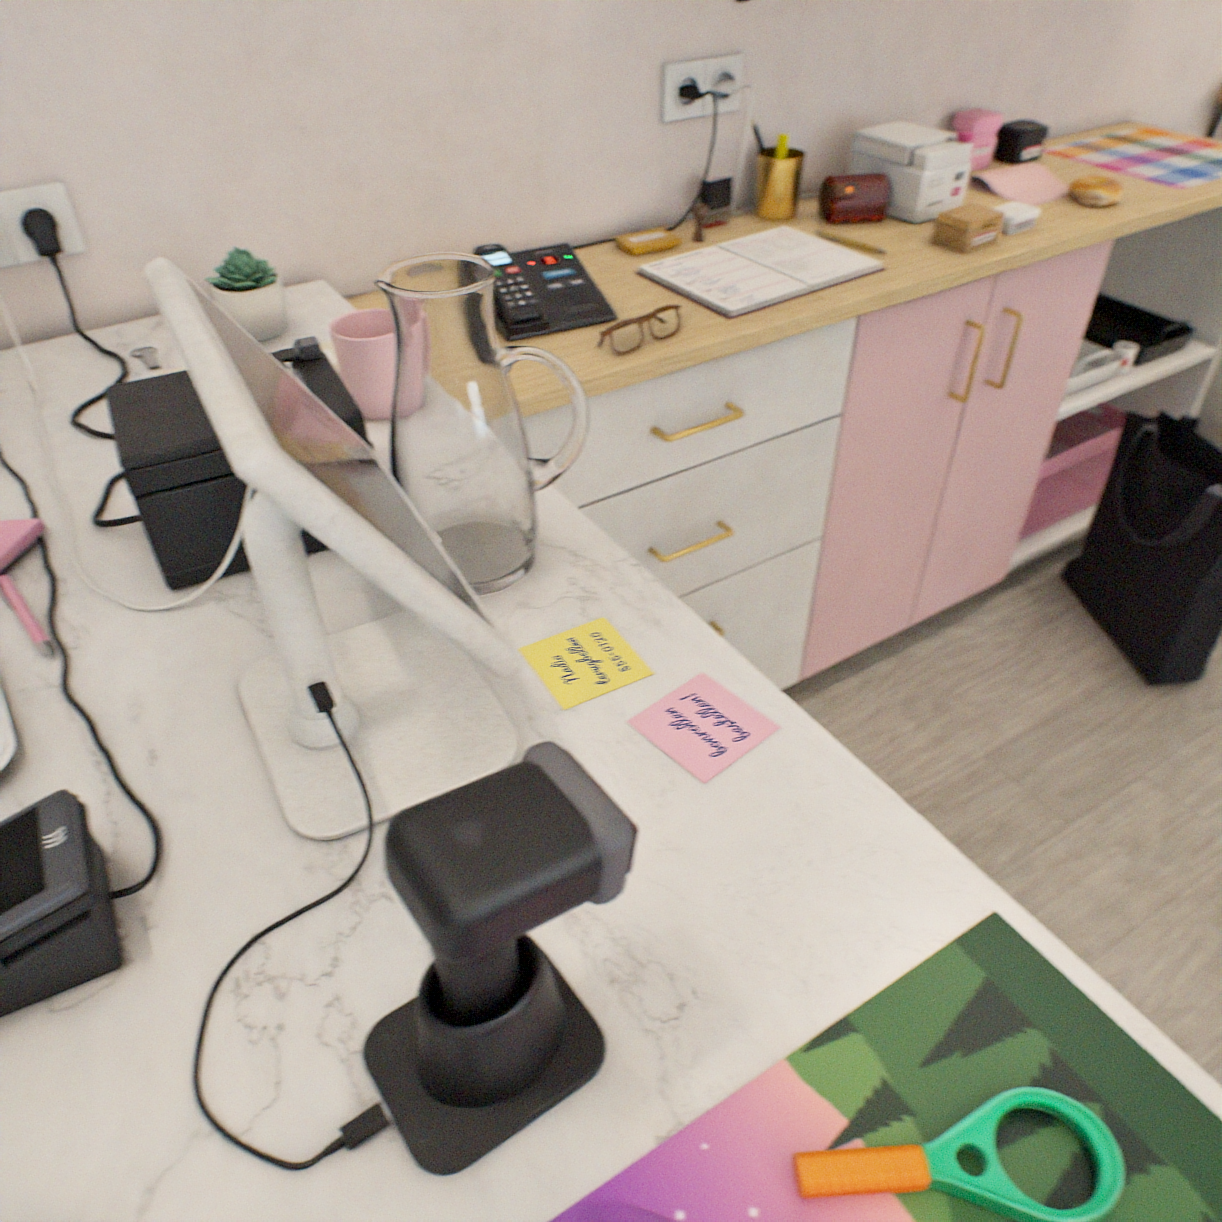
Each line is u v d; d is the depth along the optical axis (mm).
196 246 1250
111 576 819
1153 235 2154
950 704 1946
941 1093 480
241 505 780
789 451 1488
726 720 679
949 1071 488
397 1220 440
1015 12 1784
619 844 401
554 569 818
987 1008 514
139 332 1208
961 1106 475
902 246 1526
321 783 631
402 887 393
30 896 496
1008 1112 472
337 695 646
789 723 677
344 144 1280
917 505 1767
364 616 774
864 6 1600
